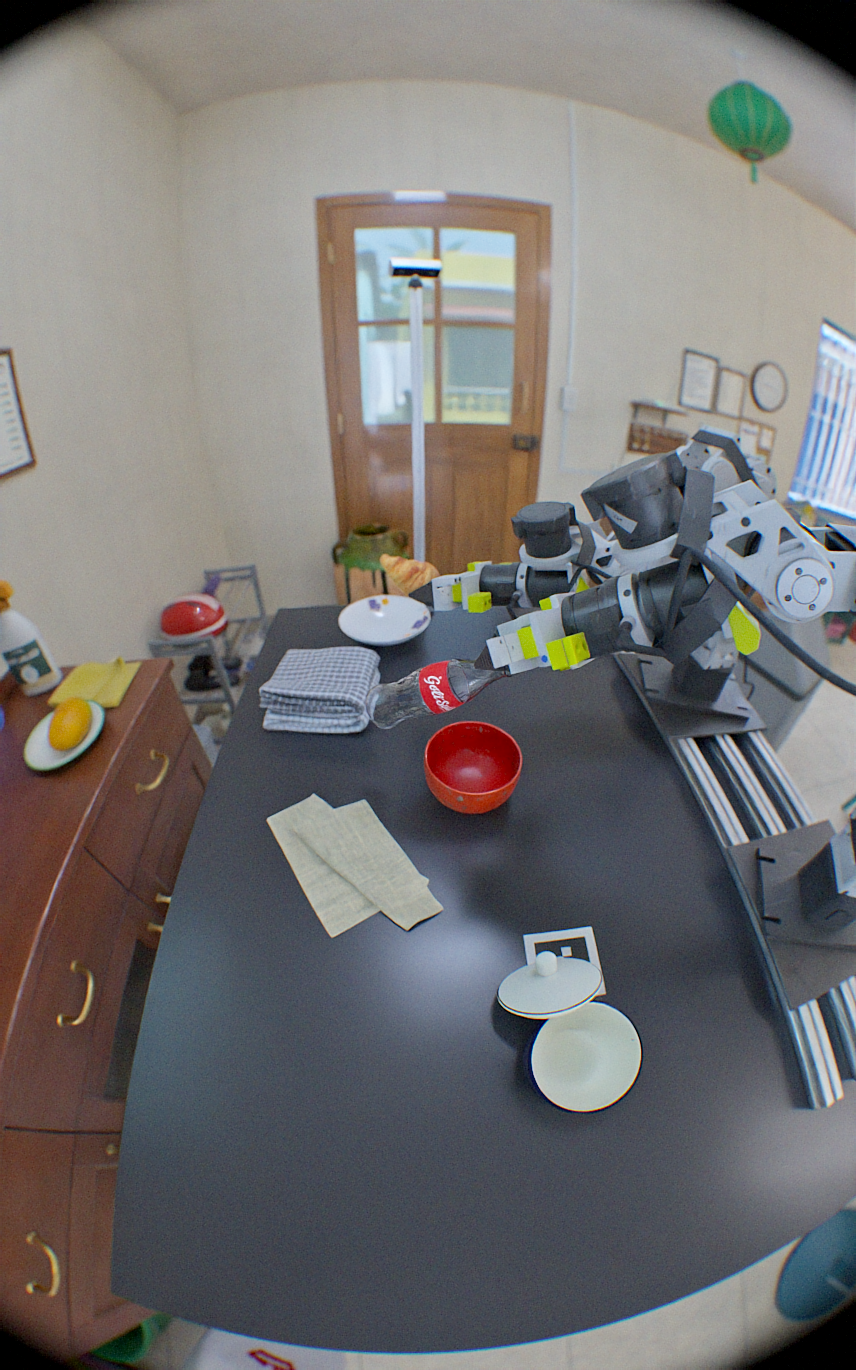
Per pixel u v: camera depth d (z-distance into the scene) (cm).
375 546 190.3
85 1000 38.5
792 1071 23.0
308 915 44.3
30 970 32.9
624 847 49.4
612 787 57.0
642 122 65.4
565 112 69.9
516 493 206.2
